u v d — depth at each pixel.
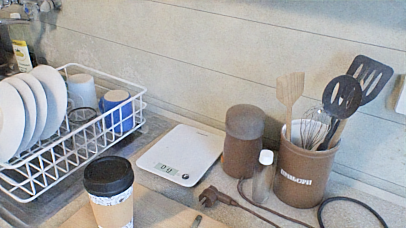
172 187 0.829
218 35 0.885
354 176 0.850
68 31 1.203
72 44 1.222
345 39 0.724
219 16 0.860
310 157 0.704
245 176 0.849
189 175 0.840
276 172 0.795
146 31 1.010
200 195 0.770
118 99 0.939
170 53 0.997
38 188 0.820
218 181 0.851
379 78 0.721
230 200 0.764
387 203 0.804
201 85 0.986
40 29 1.286
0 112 0.813
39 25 1.279
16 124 0.800
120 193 0.594
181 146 0.937
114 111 0.940
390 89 0.718
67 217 0.743
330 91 0.636
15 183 0.796
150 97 1.123
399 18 0.655
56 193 0.808
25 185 0.827
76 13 1.141
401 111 0.706
